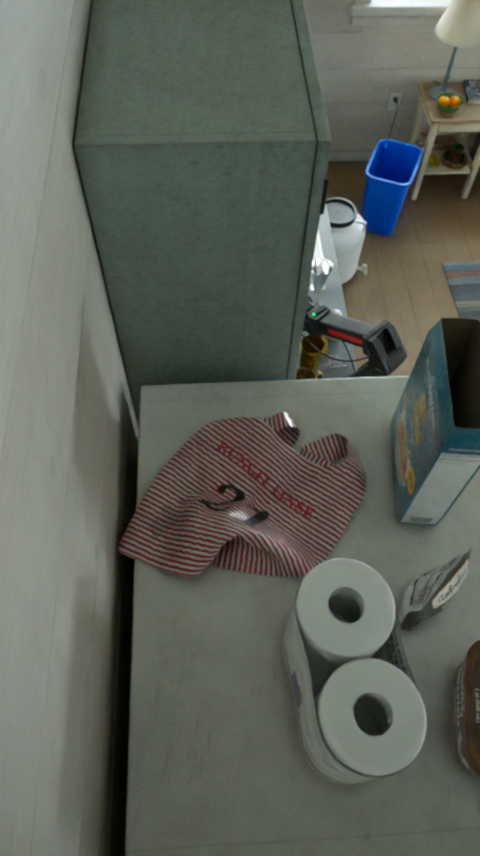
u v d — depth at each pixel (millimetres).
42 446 600
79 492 754
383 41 3470
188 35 919
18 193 555
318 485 1031
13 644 495
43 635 579
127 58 885
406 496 967
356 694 679
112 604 955
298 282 1020
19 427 531
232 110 827
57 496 649
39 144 632
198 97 840
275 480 1032
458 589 874
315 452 1086
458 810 818
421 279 3568
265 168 828
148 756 844
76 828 676
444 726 869
